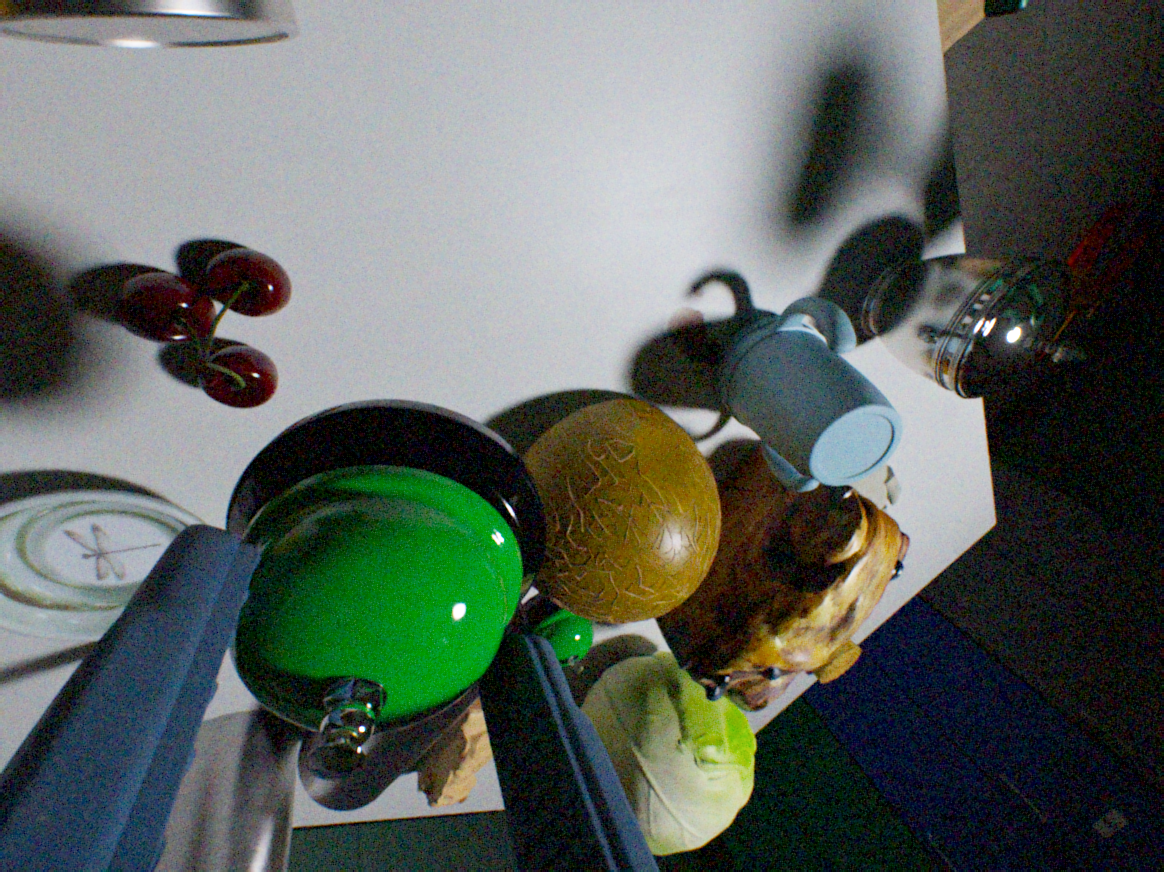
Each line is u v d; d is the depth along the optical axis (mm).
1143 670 1444
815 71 256
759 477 394
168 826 275
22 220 166
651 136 238
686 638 365
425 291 233
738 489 405
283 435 98
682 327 311
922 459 569
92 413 204
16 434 197
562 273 258
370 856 1701
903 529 665
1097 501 2023
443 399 268
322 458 95
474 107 202
